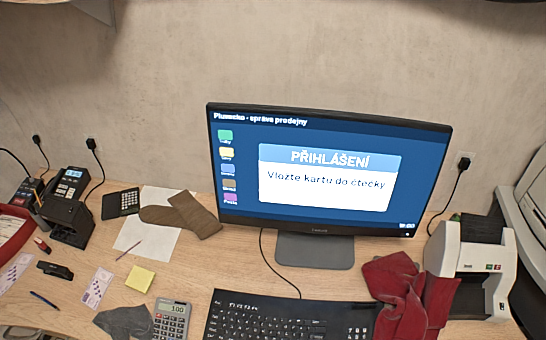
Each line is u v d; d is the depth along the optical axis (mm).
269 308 713
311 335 652
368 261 844
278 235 906
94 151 988
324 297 760
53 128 961
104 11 616
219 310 702
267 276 812
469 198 934
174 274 802
